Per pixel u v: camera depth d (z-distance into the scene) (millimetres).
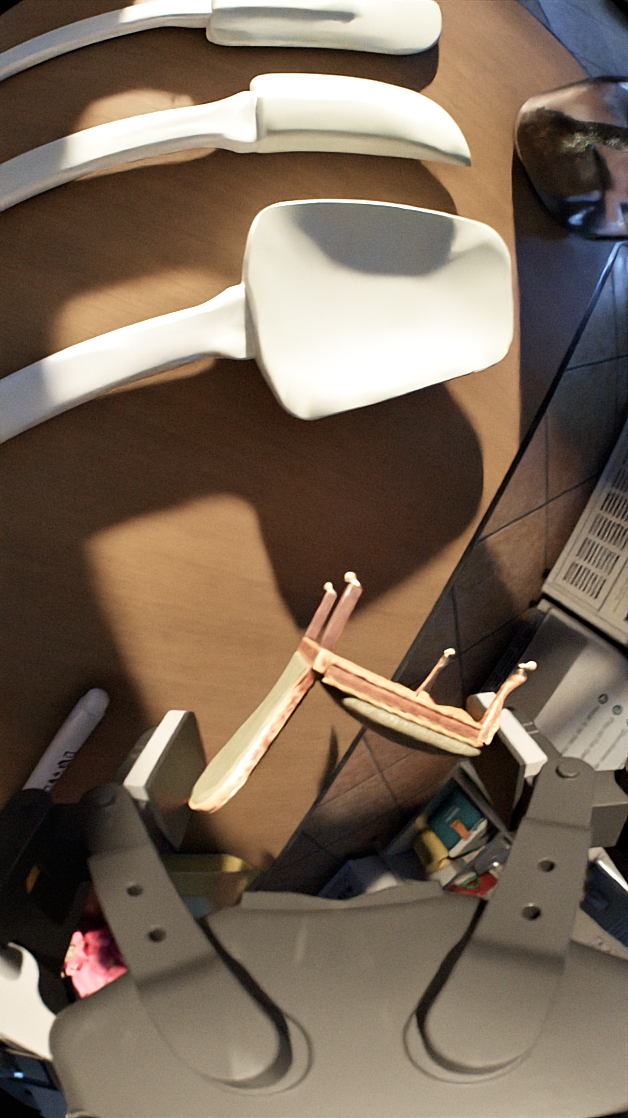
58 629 104
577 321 161
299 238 82
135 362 82
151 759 76
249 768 80
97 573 106
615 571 1286
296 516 135
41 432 81
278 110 61
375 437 137
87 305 74
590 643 1283
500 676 1547
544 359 161
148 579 116
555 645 1380
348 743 202
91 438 90
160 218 73
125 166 59
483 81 83
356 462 138
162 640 126
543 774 72
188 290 87
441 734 88
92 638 112
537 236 131
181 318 83
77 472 92
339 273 93
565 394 1210
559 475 1358
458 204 110
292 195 87
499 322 124
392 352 112
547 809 62
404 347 113
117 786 63
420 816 1738
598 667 1235
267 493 126
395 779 1686
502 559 1377
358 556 155
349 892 1707
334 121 69
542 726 1320
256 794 184
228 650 142
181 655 132
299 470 128
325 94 63
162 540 114
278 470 125
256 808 190
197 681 140
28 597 94
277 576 140
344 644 170
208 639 136
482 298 118
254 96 57
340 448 132
